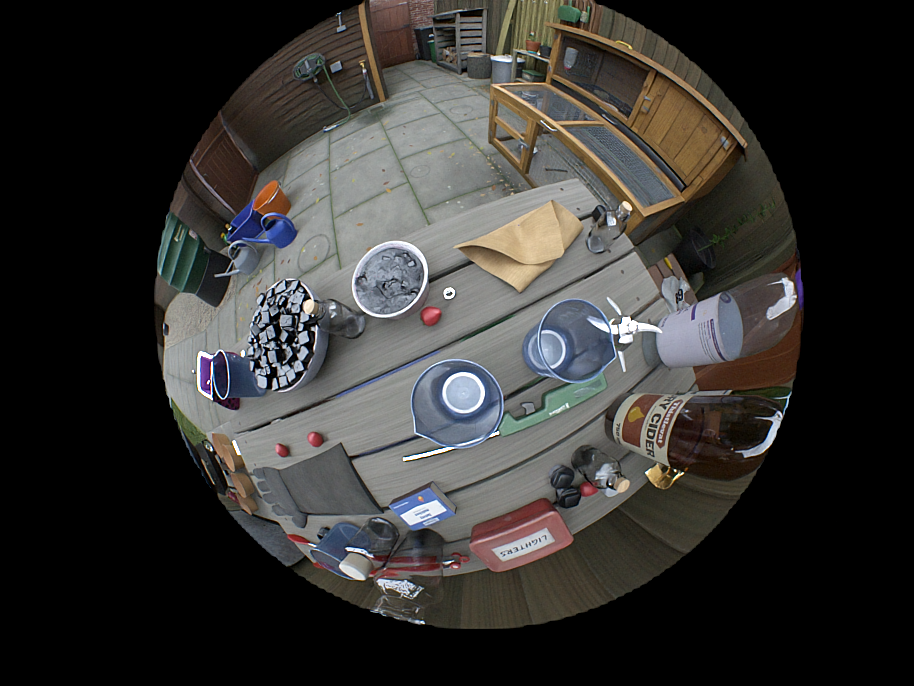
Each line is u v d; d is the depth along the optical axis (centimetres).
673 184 71.0
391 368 26.8
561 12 47.8
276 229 100.3
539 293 29.5
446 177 128.4
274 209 110.1
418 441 24.1
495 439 24.3
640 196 130.4
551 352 27.2
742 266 66.7
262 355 18.8
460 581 16.4
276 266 111.6
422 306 28.9
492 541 16.4
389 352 27.1
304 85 95.0
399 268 26.9
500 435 23.0
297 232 118.8
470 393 25.8
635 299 29.4
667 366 22.6
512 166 132.2
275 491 17.6
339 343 27.3
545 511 18.0
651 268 94.7
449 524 20.3
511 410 25.3
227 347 93.8
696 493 12.2
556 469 21.9
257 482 17.5
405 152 137.8
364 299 25.0
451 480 22.6
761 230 46.3
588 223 33.1
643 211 63.5
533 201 34.0
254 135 101.2
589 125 81.7
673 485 17.9
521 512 19.9
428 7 114.5
